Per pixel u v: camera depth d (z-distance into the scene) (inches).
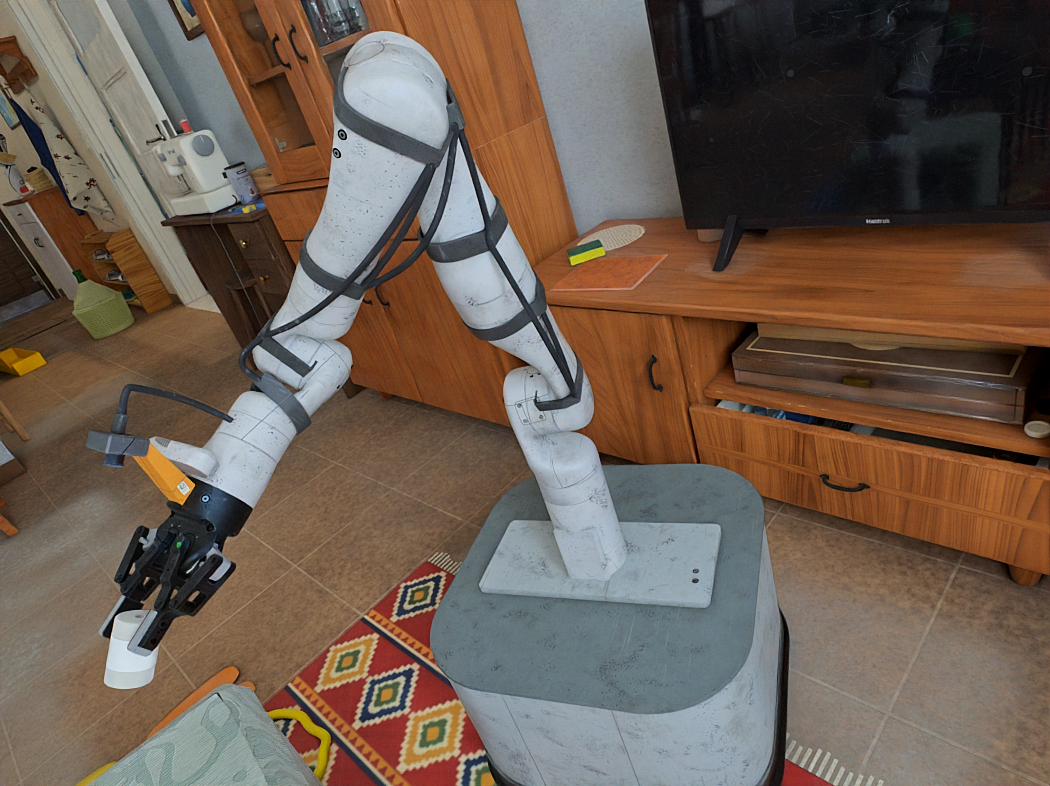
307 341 28.81
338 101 19.95
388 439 86.42
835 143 41.92
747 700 33.19
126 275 185.80
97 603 73.69
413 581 61.37
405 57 20.61
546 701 33.52
